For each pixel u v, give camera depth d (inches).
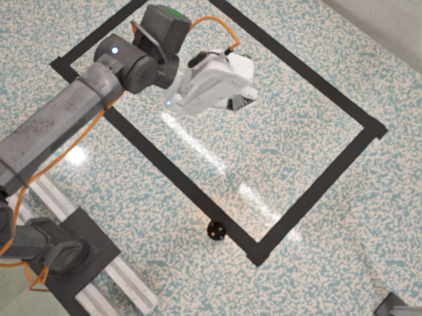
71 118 20.97
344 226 36.48
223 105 30.08
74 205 37.65
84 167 39.02
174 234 36.79
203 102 28.84
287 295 34.88
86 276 34.16
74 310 35.24
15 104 41.31
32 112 40.98
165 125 40.04
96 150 39.50
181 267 35.90
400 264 35.33
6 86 41.98
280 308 34.59
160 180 38.36
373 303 34.45
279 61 41.74
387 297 34.14
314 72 41.21
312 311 34.43
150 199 37.85
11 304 67.87
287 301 34.74
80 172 38.88
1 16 44.63
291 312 34.46
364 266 35.38
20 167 19.66
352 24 42.76
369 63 41.31
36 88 41.78
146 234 36.88
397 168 37.91
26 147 19.94
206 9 43.97
